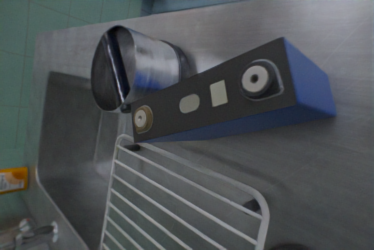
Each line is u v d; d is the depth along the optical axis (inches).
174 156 11.35
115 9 64.27
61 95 30.24
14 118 52.81
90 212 24.58
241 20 10.53
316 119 8.07
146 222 14.44
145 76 10.40
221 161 10.92
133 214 15.38
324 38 8.23
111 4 63.16
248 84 5.28
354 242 7.47
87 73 20.89
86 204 25.93
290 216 8.75
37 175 29.82
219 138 11.04
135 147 14.97
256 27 10.02
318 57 8.34
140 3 69.36
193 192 11.99
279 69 5.00
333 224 7.82
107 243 17.42
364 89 7.41
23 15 50.21
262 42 9.81
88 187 29.76
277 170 9.15
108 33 11.96
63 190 28.09
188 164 10.66
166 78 11.35
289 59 4.90
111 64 11.34
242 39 10.45
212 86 6.18
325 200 8.00
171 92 7.26
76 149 33.08
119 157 16.76
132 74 14.74
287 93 4.87
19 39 50.48
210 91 6.22
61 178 30.99
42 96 29.39
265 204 8.23
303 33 8.71
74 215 23.65
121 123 16.79
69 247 21.95
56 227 23.83
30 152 32.02
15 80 51.45
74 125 32.19
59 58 26.01
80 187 29.44
